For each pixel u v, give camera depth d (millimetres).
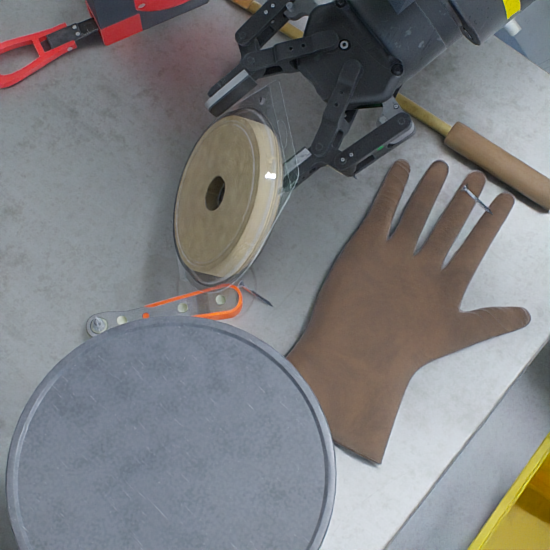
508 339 1046
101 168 1096
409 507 1004
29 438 820
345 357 1022
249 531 801
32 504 807
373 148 909
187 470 813
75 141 1104
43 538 801
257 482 811
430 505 1854
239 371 833
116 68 1125
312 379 1021
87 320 1053
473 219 1078
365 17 897
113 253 1071
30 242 1075
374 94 915
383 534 997
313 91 1117
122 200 1086
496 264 1066
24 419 822
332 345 1024
